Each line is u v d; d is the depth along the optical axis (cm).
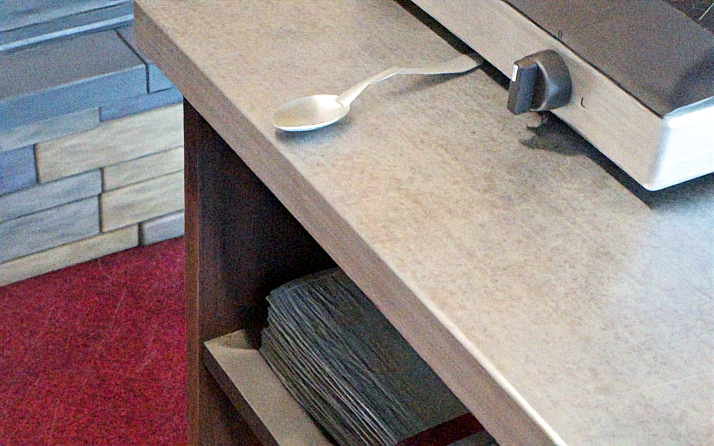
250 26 82.5
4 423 184.2
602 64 68.7
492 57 76.7
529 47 73.2
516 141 73.5
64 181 197.8
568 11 72.5
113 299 203.4
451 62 79.2
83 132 194.0
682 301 63.7
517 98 71.3
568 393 59.0
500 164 71.8
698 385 59.4
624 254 66.3
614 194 70.0
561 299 63.7
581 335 61.8
